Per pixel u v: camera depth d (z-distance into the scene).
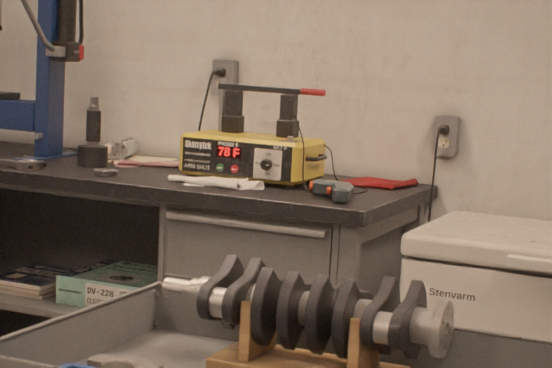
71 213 3.825
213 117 3.624
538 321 2.664
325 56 3.443
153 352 1.893
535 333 2.671
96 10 3.745
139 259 3.741
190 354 1.894
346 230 2.824
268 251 2.920
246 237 2.940
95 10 3.747
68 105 3.840
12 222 3.931
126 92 3.741
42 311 3.240
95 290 3.262
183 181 3.089
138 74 3.713
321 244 2.857
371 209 2.801
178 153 3.693
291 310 1.761
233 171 3.114
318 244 2.861
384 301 1.732
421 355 1.852
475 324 2.728
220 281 1.831
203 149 3.149
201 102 3.634
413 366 1.860
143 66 3.702
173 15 3.632
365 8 3.371
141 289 1.973
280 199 2.878
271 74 3.523
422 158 3.363
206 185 3.065
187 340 1.979
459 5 3.255
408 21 3.323
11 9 3.882
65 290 3.304
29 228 3.905
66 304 3.309
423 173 3.368
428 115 3.338
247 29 3.535
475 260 2.703
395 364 1.832
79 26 3.525
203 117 3.638
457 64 3.281
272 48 3.509
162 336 1.996
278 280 1.815
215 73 3.500
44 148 3.490
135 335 1.978
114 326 1.908
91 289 3.267
